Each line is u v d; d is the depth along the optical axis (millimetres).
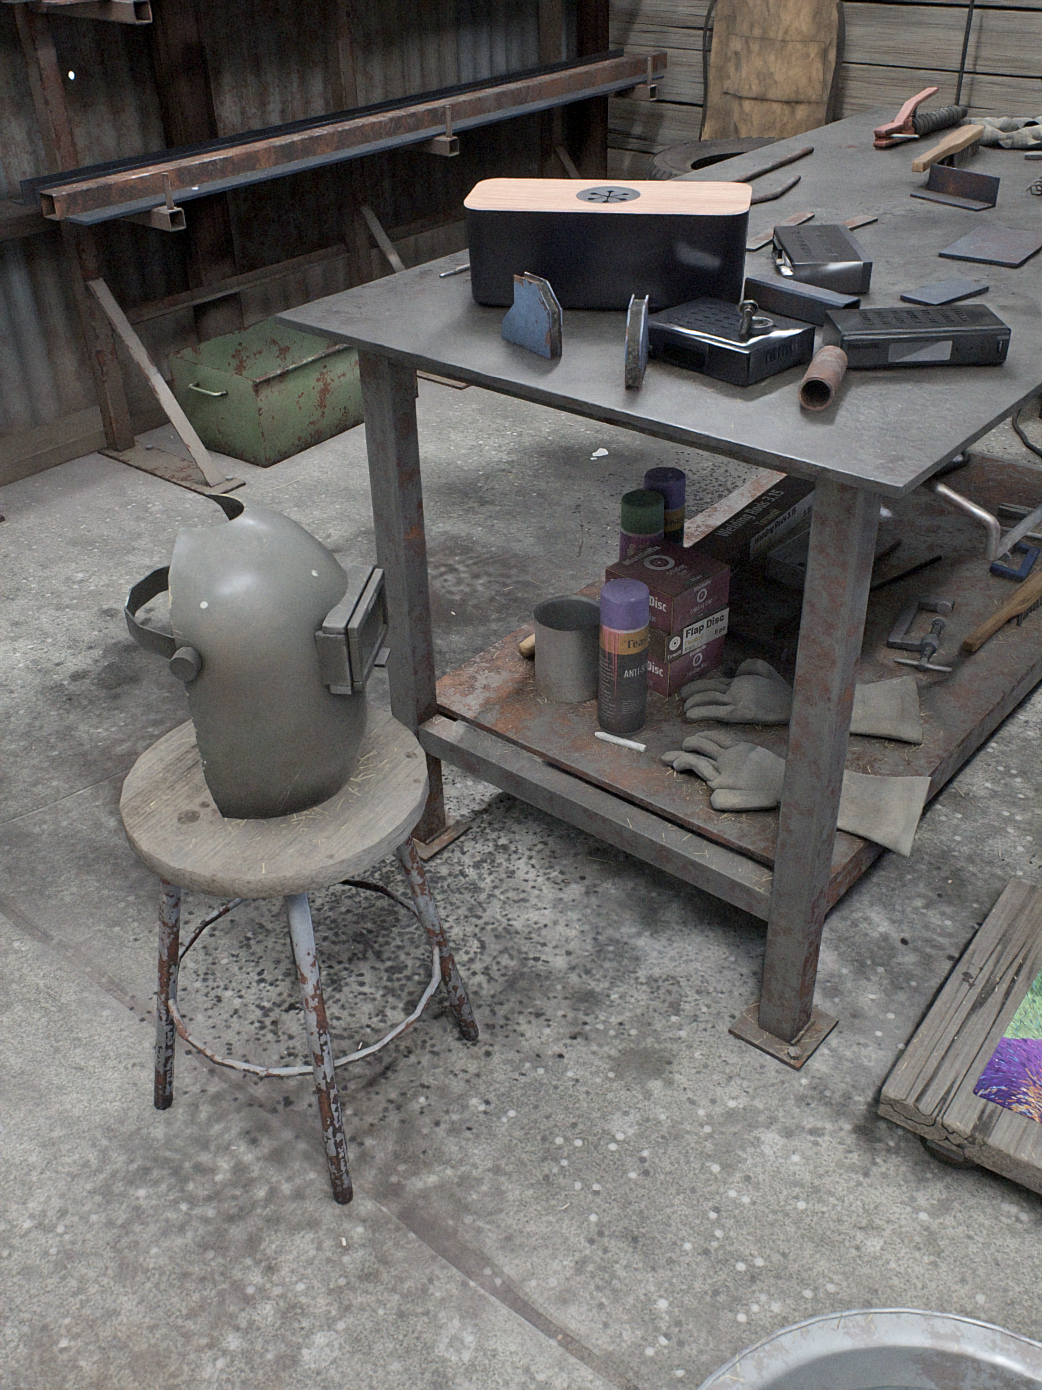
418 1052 1659
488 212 1496
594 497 2989
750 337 1347
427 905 1531
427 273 1693
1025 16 3429
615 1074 1622
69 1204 1491
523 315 1428
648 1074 1621
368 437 1654
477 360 1420
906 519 2339
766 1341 1181
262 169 2996
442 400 3507
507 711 1870
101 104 3146
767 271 1662
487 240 1515
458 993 1620
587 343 1456
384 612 1334
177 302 3291
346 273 3924
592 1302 1377
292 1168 1522
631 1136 1546
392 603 1772
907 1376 1191
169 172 2837
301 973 1360
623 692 1768
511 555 2765
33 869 1969
